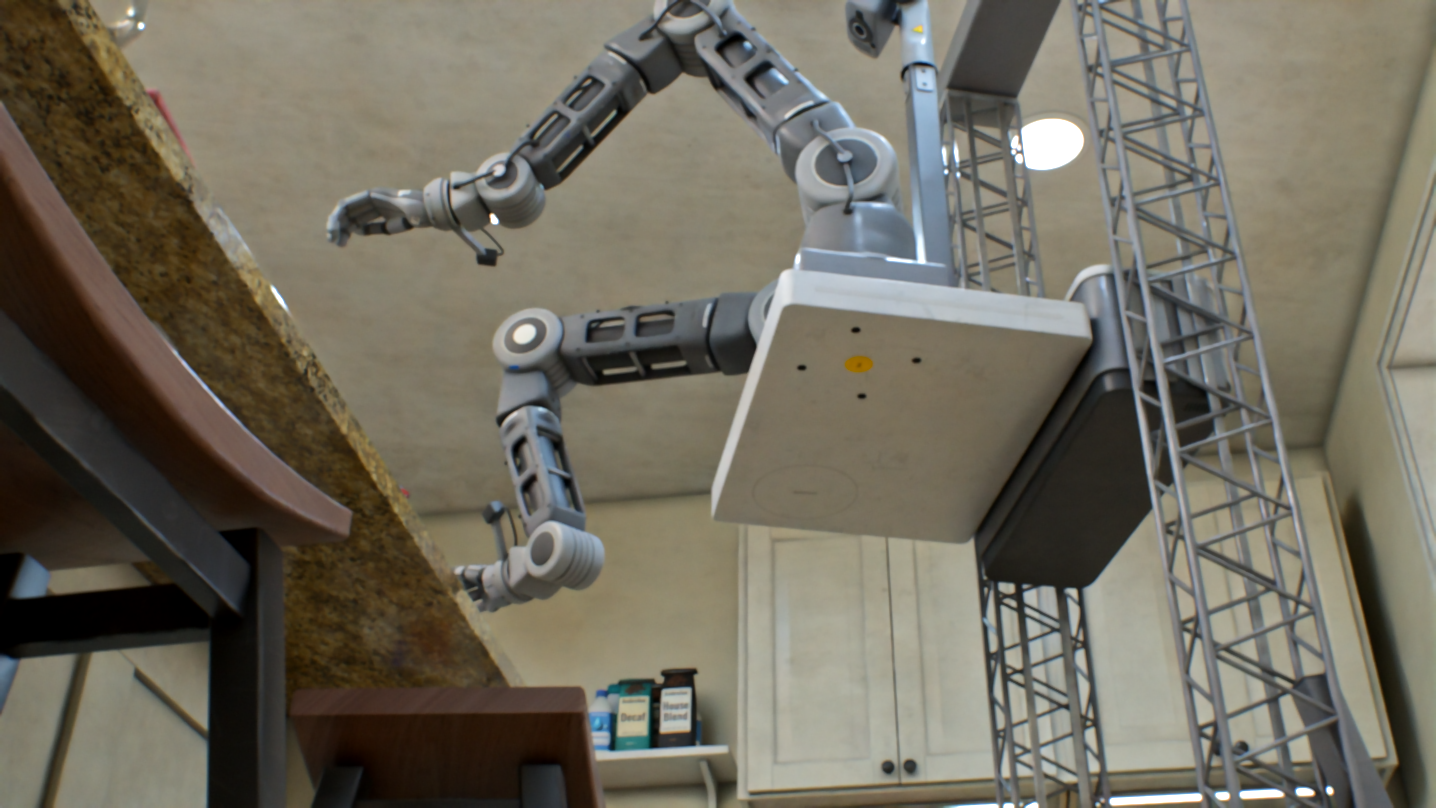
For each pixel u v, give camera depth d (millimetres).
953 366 1695
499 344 2102
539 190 1973
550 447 2031
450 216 1960
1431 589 3451
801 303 1606
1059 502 1822
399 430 4280
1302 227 3589
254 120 3304
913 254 1733
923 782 3657
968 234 3608
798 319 1626
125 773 1604
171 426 839
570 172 1999
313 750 1285
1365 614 4035
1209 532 3893
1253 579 1447
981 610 2036
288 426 1416
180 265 1228
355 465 1470
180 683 1707
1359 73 3196
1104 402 1653
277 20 3078
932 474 1877
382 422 4247
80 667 1534
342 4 3045
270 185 3470
